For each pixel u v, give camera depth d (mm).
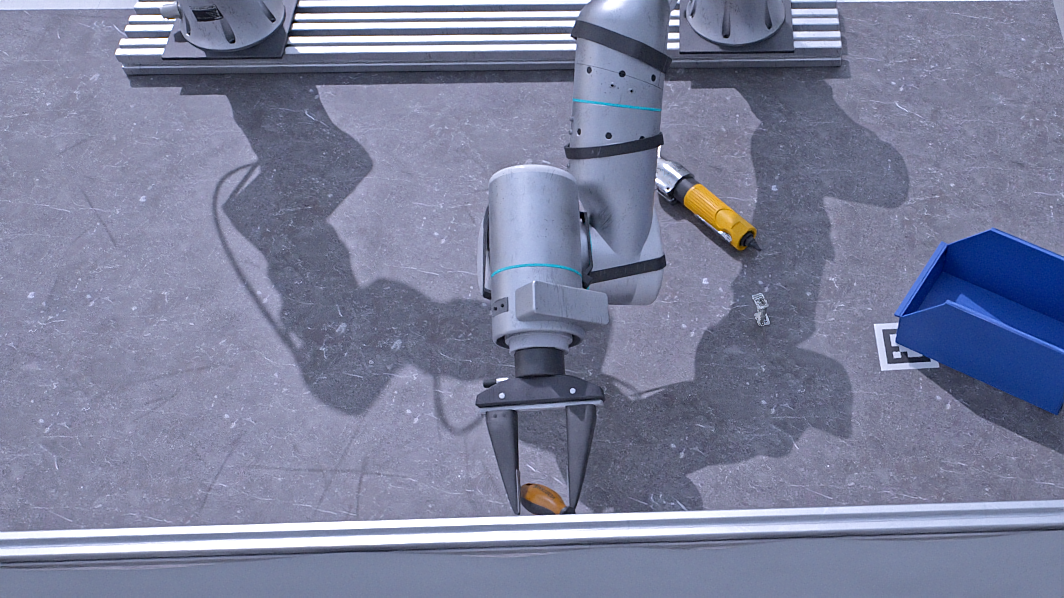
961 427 1489
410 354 1530
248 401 1483
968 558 802
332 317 1560
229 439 1451
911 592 846
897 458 1461
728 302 1591
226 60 1793
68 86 1792
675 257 1633
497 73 1833
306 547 762
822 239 1659
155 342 1530
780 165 1738
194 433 1454
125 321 1547
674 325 1567
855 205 1697
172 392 1487
